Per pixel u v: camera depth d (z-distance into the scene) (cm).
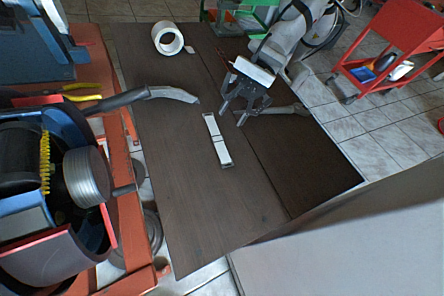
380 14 144.8
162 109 50.9
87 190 22.4
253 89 45.7
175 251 34.3
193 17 219.3
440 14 129.3
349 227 26.6
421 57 282.2
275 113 56.7
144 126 47.0
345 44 260.7
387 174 147.9
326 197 46.3
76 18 175.2
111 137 44.2
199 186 41.6
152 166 42.0
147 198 104.1
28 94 44.6
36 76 47.8
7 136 18.0
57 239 16.3
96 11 187.3
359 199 41.0
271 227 39.9
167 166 42.6
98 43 60.0
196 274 90.3
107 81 52.4
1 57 48.8
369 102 196.5
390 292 24.0
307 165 50.4
